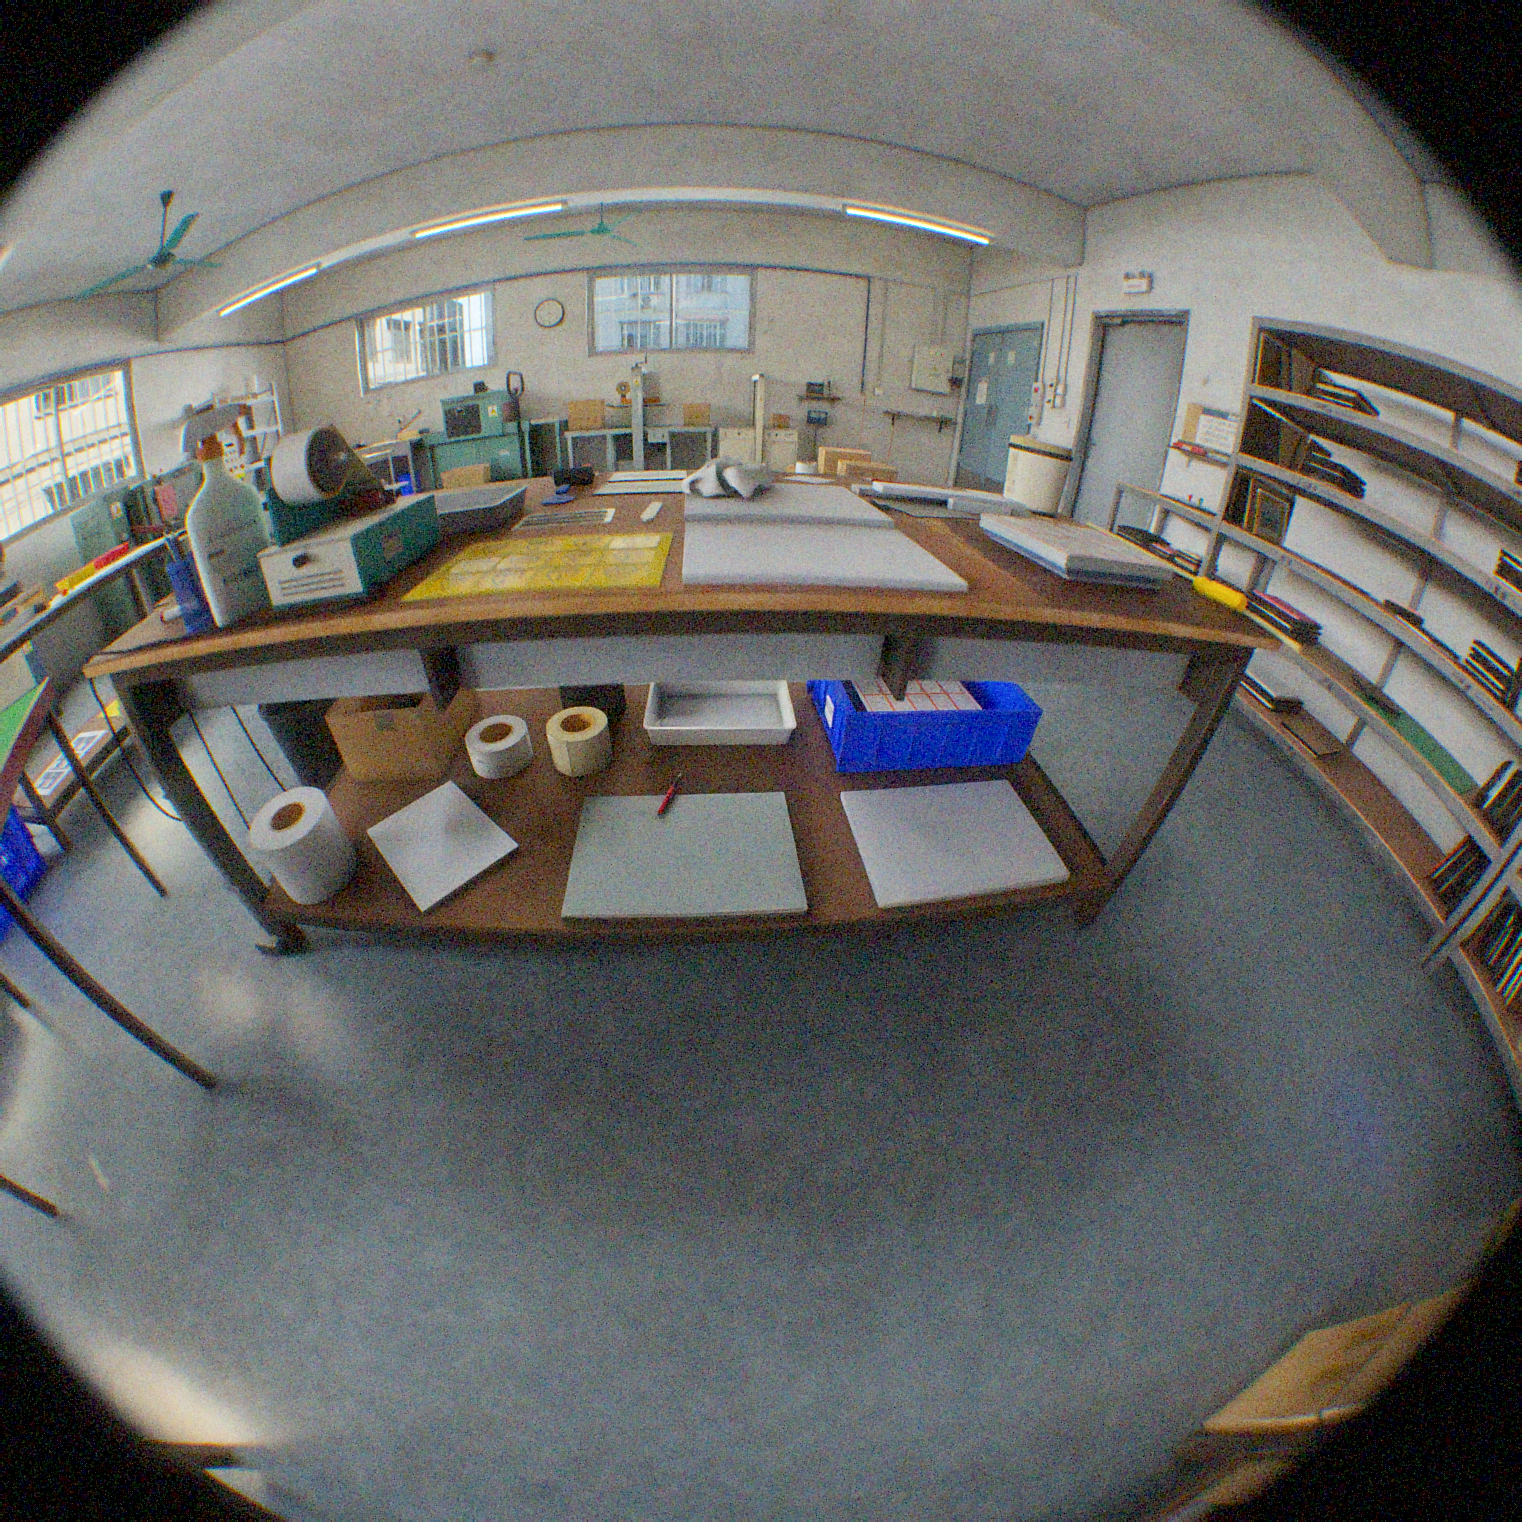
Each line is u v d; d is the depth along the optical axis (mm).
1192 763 739
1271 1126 542
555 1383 352
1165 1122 631
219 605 442
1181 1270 390
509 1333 407
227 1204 414
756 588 497
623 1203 608
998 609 517
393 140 1449
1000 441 4446
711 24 937
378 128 1249
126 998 641
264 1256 371
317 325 3743
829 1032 863
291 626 455
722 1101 758
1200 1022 781
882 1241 559
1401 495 947
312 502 450
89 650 2162
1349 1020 651
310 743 1216
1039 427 3807
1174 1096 668
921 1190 621
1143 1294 382
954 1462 223
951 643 663
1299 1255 287
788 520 699
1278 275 1097
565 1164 649
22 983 484
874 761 1180
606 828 1020
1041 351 3483
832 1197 624
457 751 1229
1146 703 1869
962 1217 575
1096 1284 427
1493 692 479
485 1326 408
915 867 956
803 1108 748
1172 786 773
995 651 674
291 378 4042
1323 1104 522
